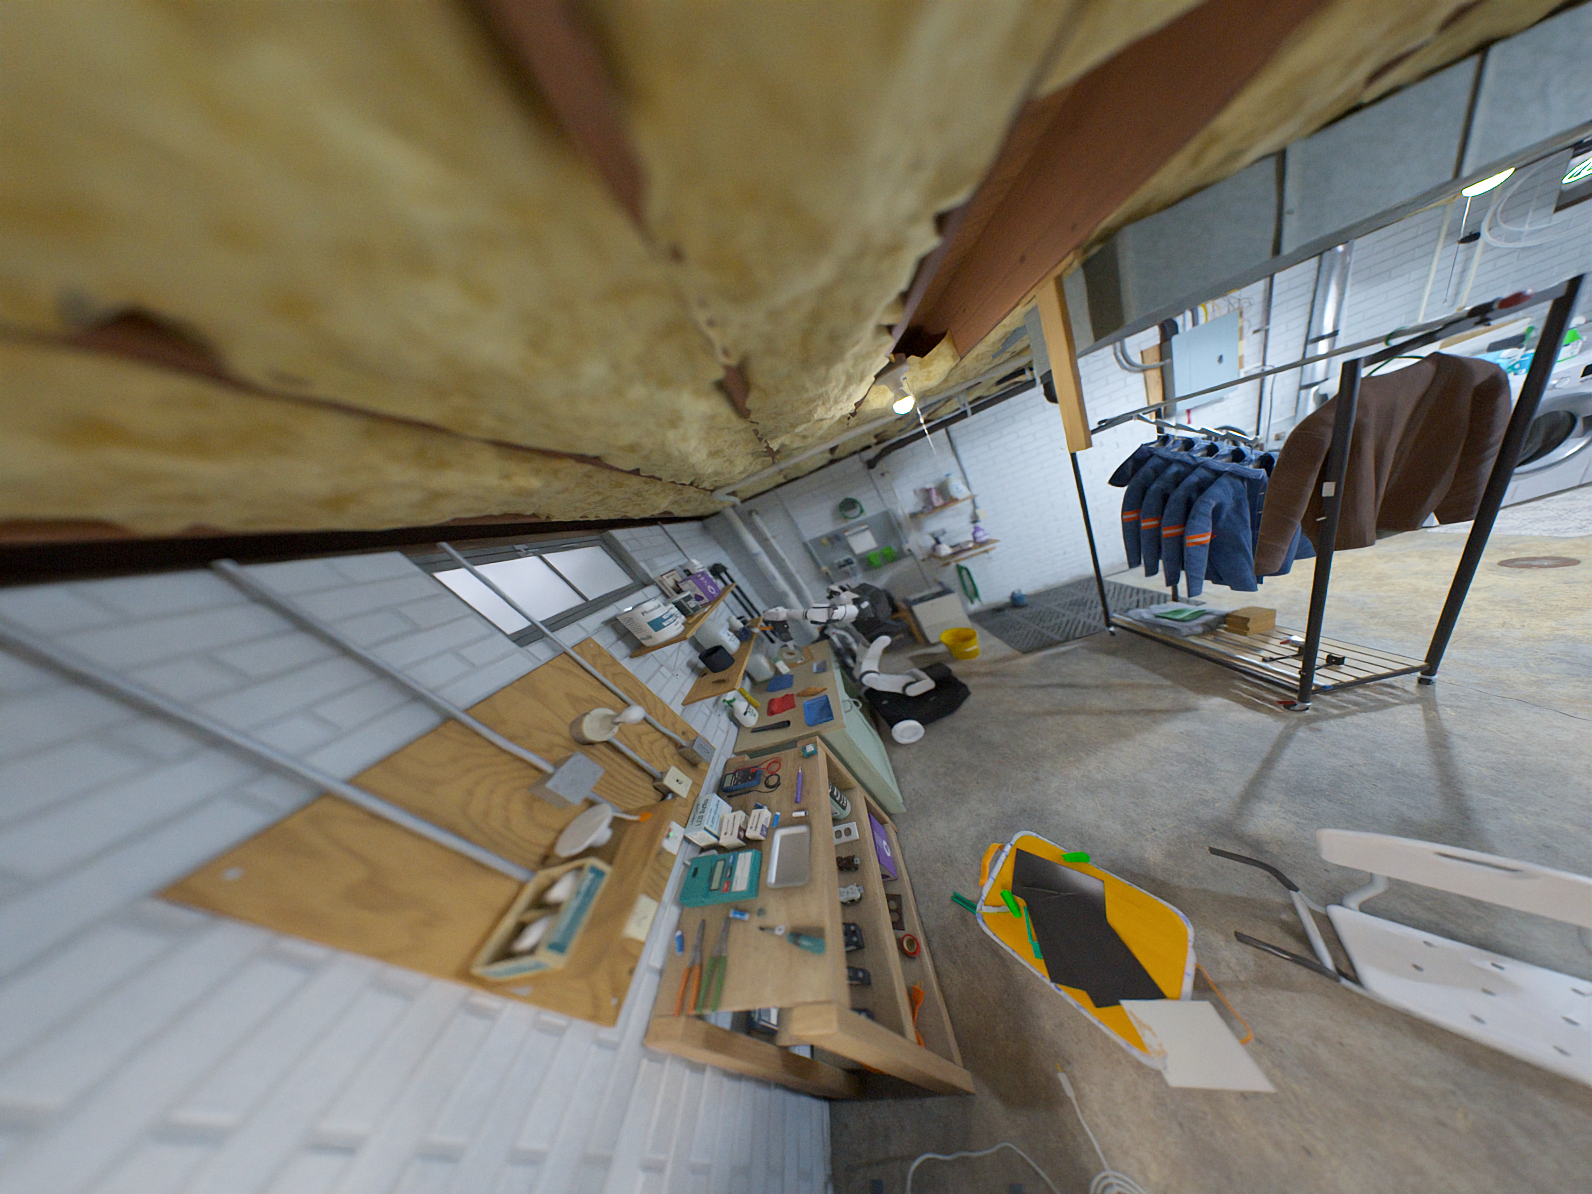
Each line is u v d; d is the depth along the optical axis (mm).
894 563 3064
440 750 593
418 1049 433
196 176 167
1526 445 1878
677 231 309
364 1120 381
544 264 289
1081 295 778
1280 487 1012
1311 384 2263
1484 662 1291
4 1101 268
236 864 386
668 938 780
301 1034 376
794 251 365
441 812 553
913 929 1117
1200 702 1568
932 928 1180
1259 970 859
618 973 645
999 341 1107
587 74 195
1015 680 2165
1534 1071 646
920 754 1904
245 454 339
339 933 418
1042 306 794
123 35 129
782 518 2882
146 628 425
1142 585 2603
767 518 2880
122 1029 310
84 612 397
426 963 462
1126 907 924
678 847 837
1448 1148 616
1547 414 1781
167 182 164
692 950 732
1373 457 929
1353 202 629
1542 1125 606
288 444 351
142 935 336
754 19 203
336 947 414
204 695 437
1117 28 325
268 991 373
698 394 636
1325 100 508
